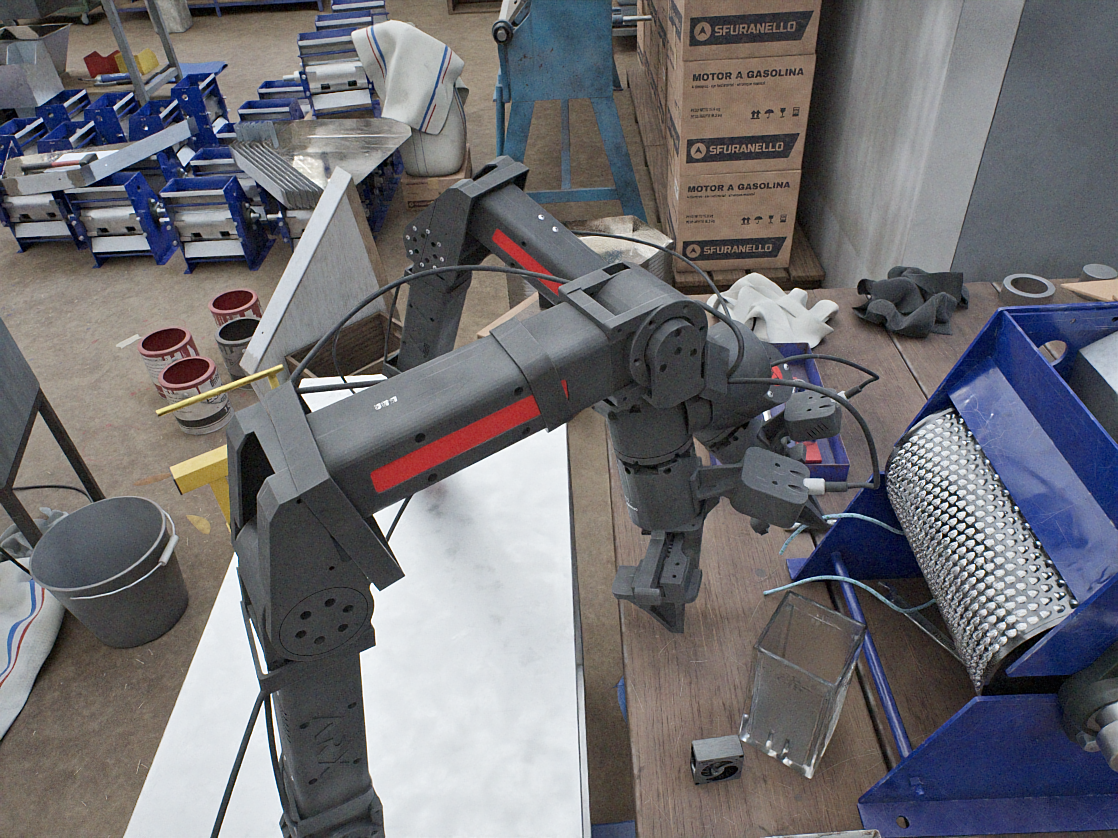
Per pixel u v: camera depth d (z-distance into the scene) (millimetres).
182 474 1875
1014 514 650
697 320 484
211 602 2023
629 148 4293
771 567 949
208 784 736
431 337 897
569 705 781
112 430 2592
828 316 1359
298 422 409
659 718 805
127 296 3284
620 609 916
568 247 757
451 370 445
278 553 387
